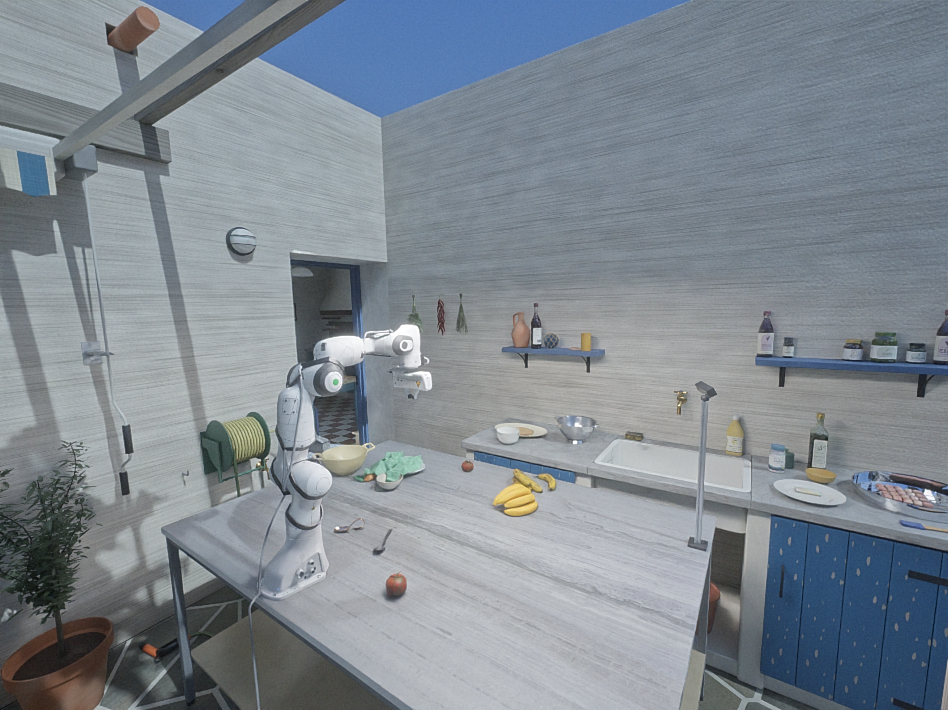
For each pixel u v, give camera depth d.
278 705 1.564
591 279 2.624
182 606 1.762
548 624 1.153
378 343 1.697
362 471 2.255
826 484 1.866
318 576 1.368
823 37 1.905
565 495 1.924
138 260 2.139
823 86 1.924
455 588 1.308
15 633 1.841
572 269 2.685
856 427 1.996
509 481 2.089
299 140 2.850
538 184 2.747
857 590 1.583
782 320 2.108
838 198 1.939
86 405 1.999
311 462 1.360
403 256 3.477
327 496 1.964
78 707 1.738
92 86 1.958
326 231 3.066
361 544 1.561
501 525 1.675
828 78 1.911
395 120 3.359
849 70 1.870
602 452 2.326
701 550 1.478
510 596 1.267
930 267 1.800
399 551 1.511
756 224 2.122
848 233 1.934
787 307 2.091
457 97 3.014
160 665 2.022
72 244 1.929
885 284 1.884
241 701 1.584
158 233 2.205
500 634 1.122
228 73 1.665
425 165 3.244
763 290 2.137
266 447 2.480
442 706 0.924
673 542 1.532
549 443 2.488
